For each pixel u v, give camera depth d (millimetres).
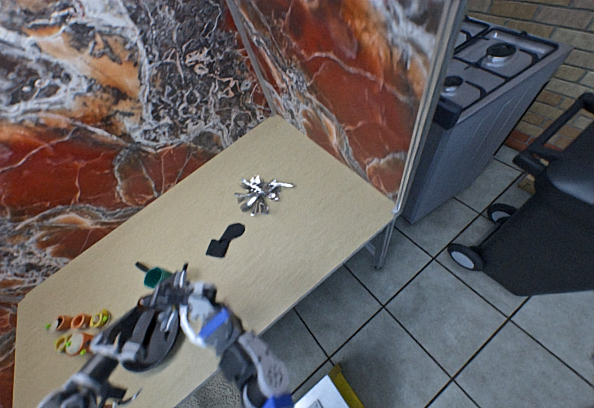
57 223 974
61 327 905
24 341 963
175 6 766
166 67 856
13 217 871
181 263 952
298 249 852
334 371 1093
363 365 1299
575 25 1092
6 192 813
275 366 436
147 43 783
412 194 1311
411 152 568
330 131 884
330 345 1384
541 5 1136
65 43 678
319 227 873
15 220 881
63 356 885
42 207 906
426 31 377
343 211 880
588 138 673
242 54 981
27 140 761
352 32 498
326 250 824
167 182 1152
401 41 422
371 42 476
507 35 978
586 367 1085
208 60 921
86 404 436
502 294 1294
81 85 754
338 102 713
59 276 1088
